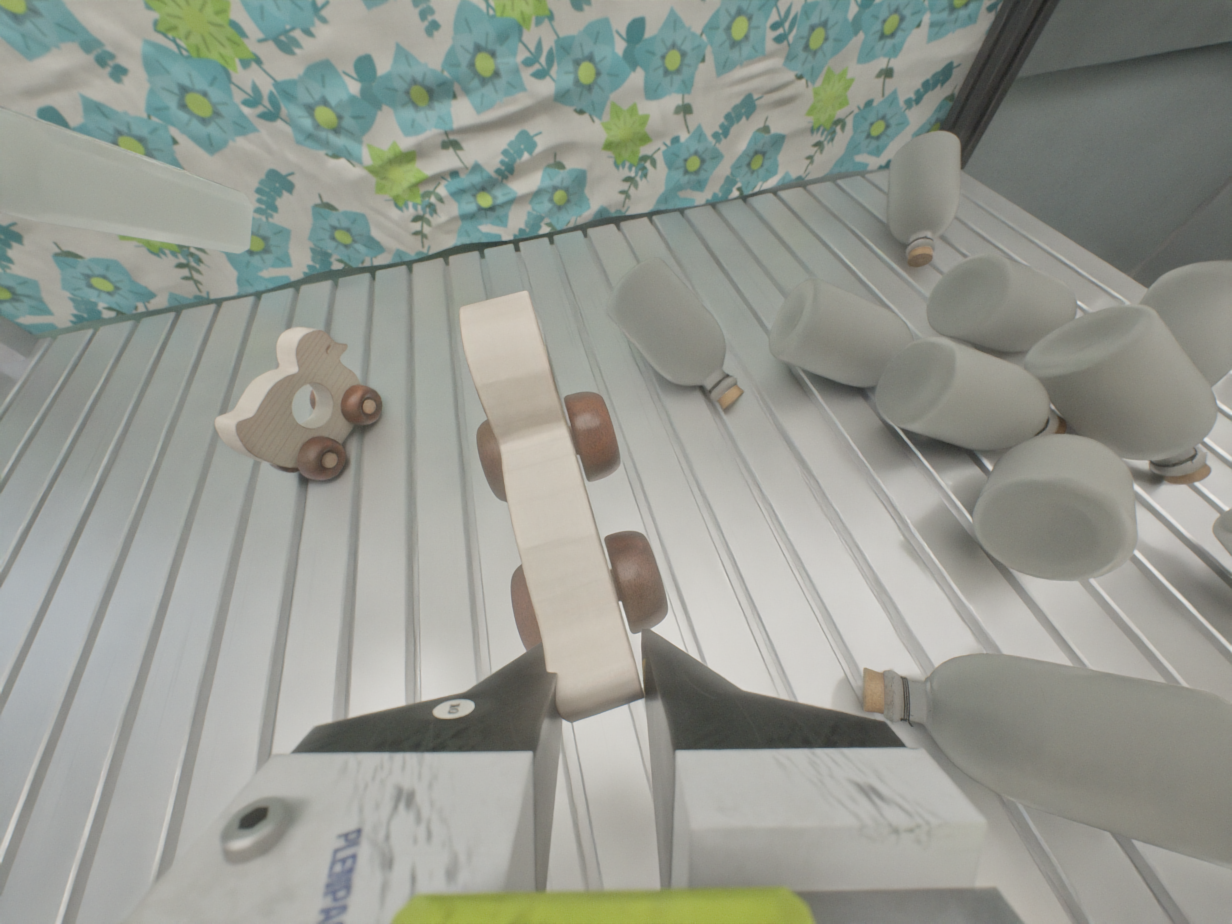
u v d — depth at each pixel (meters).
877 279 0.494
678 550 0.328
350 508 0.363
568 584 0.098
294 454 0.350
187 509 0.370
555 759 0.089
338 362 0.374
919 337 0.443
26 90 0.361
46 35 0.342
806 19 0.472
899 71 0.537
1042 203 1.021
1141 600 0.292
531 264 0.542
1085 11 0.685
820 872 0.053
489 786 0.057
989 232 0.534
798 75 0.514
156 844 0.246
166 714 0.283
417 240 0.547
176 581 0.333
